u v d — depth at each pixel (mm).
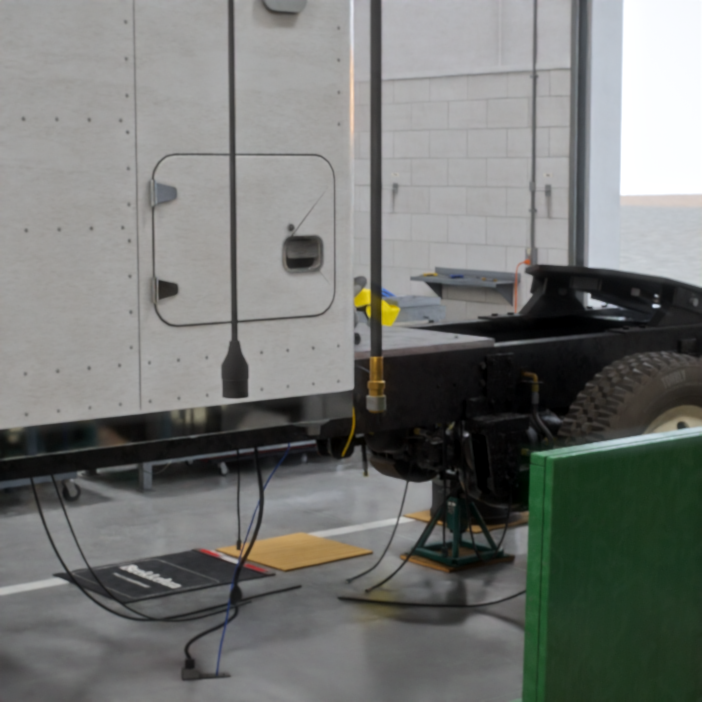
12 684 5621
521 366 6326
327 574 7120
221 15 4422
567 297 7548
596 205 10680
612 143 10723
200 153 4418
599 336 6585
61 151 4158
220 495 8829
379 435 6833
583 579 1752
